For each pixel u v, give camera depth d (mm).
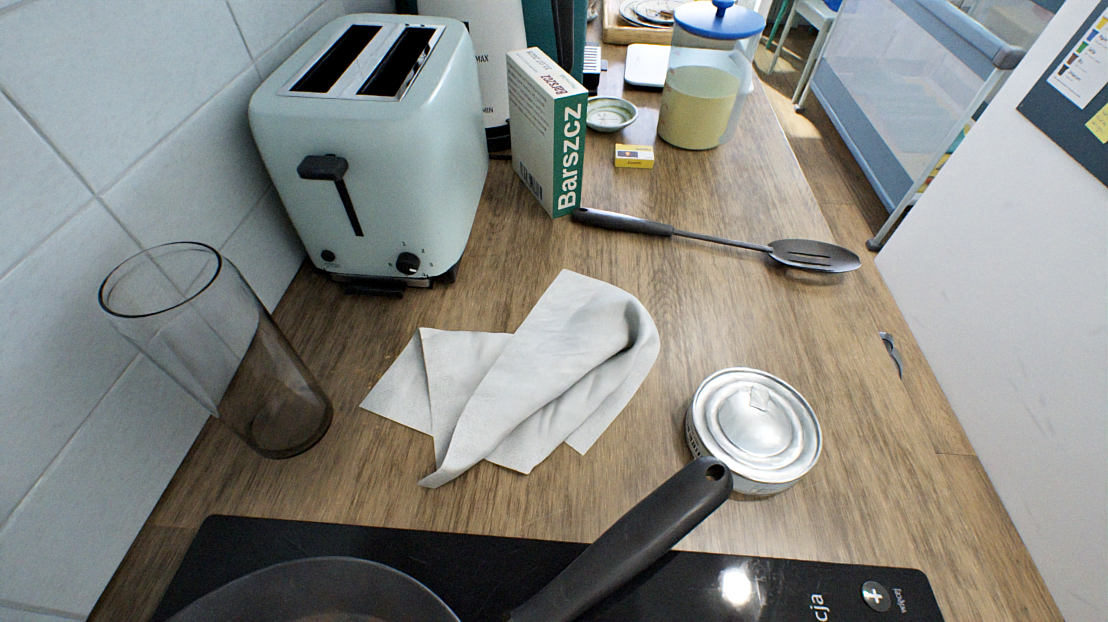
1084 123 1116
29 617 267
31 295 258
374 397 411
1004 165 1326
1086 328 1087
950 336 1474
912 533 350
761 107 780
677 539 277
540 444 376
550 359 411
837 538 346
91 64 281
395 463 375
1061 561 1108
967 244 1433
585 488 366
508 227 566
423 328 438
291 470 369
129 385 319
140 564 325
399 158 376
